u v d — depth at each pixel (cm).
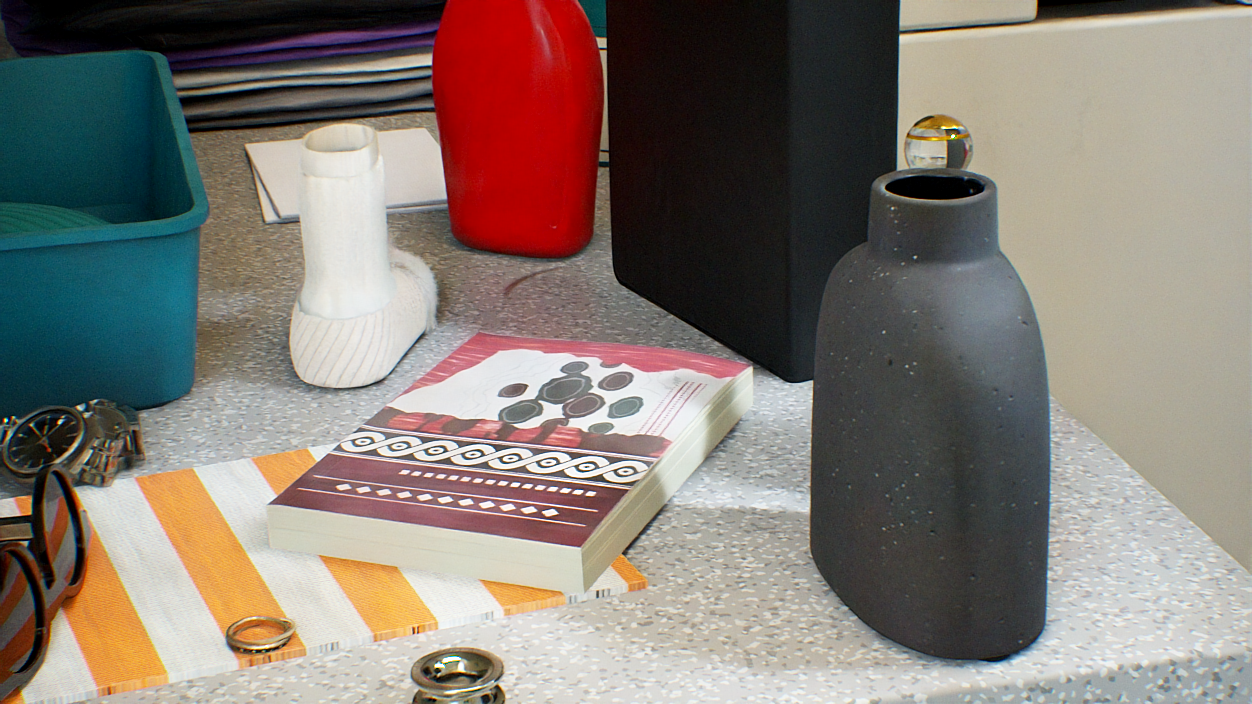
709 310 115.7
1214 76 193.9
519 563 90.5
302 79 153.3
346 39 151.9
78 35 156.4
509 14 122.9
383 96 153.9
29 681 84.7
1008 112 190.7
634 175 119.9
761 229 110.0
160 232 104.6
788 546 94.4
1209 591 90.1
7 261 103.9
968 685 83.9
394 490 94.5
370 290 110.2
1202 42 192.7
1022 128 191.5
